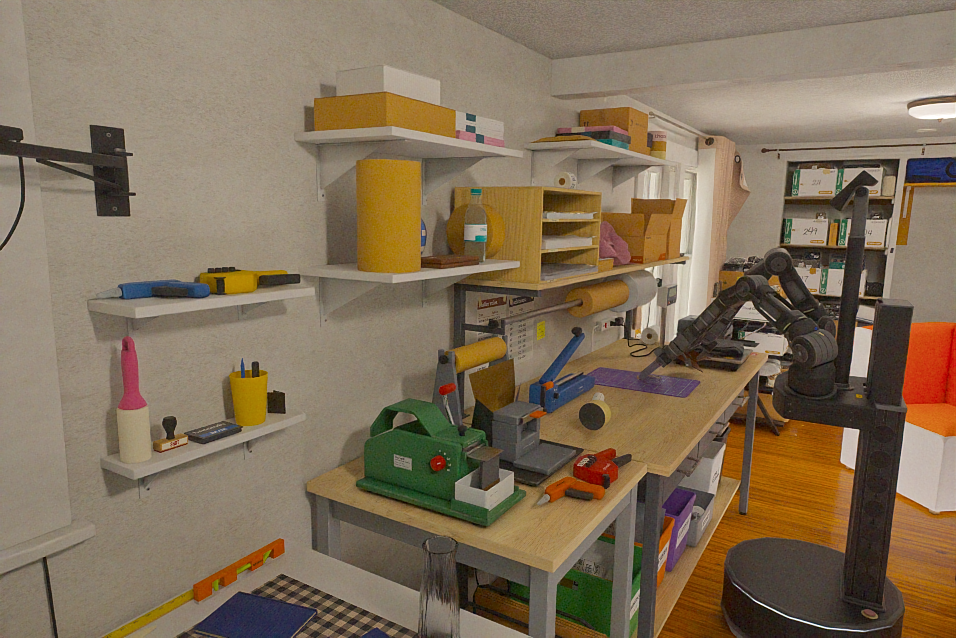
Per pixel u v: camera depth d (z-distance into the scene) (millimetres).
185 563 1408
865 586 2242
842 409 2092
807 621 2175
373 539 1957
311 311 1644
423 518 1472
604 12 2013
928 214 5485
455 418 1747
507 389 1899
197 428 1397
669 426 2149
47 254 1113
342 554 1843
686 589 2763
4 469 1076
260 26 1430
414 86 1518
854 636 2146
